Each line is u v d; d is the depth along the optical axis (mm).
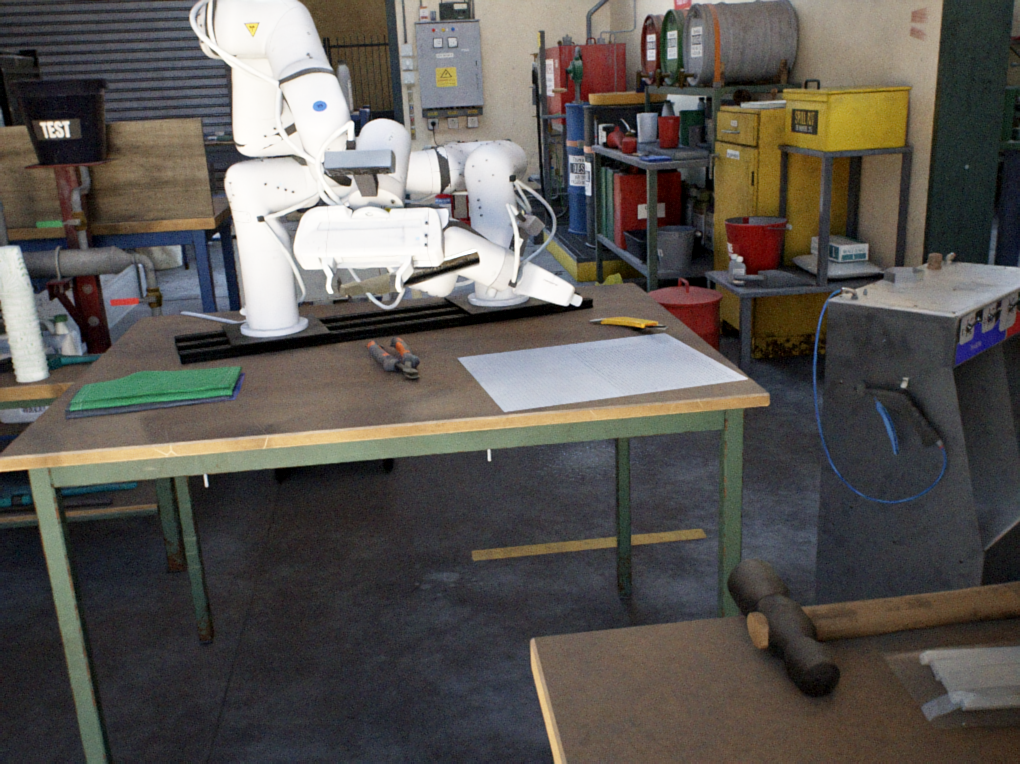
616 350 1765
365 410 1509
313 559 2777
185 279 6930
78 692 1527
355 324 1974
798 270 4163
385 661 2275
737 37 4634
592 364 1688
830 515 1946
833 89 3708
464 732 2017
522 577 2623
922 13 3645
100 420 1522
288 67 1425
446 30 8313
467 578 2631
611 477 3236
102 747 1560
